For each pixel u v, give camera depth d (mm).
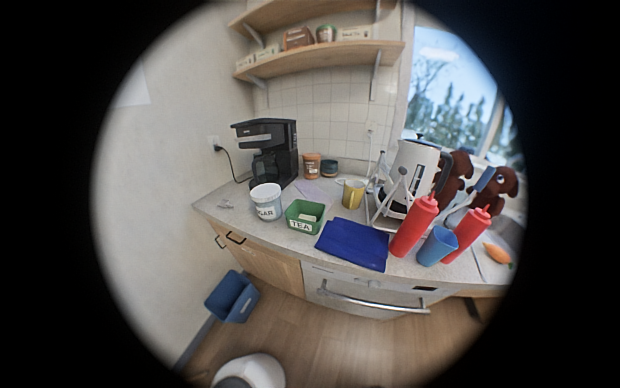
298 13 291
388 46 241
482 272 153
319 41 336
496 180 177
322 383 341
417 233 202
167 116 291
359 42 260
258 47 478
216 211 429
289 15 299
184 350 329
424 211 179
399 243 242
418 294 284
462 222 176
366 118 556
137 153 229
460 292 218
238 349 469
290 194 535
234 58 445
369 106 517
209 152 525
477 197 254
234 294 739
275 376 293
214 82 416
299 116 671
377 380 314
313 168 627
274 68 457
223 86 469
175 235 407
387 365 371
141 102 190
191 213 483
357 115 564
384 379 309
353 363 421
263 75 520
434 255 192
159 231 336
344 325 632
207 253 584
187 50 239
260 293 832
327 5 244
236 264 829
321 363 439
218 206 459
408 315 601
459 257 213
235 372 243
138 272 238
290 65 442
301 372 396
